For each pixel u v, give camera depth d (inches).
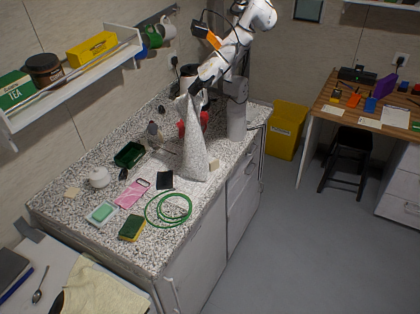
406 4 64.76
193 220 48.87
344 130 91.13
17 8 39.63
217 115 68.25
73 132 53.48
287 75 100.57
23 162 46.96
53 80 41.16
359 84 85.88
